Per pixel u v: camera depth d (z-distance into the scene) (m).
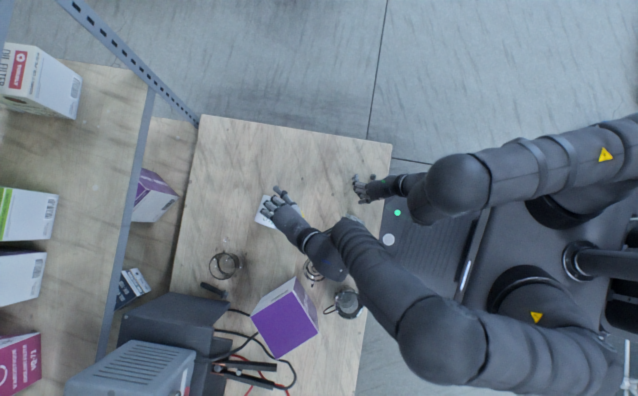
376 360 1.731
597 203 0.670
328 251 0.734
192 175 1.168
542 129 1.803
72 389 0.600
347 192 1.163
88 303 0.818
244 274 1.146
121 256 0.853
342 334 1.133
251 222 1.157
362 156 1.170
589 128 0.564
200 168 1.169
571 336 0.522
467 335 0.378
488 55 1.829
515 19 1.841
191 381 0.834
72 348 0.812
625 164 0.548
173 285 1.145
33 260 0.787
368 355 1.733
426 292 0.442
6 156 0.841
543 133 1.802
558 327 0.624
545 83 1.819
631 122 0.568
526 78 1.821
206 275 1.146
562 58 1.827
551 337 0.485
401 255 1.510
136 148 0.844
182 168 1.266
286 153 1.172
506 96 1.815
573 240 0.772
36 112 0.821
